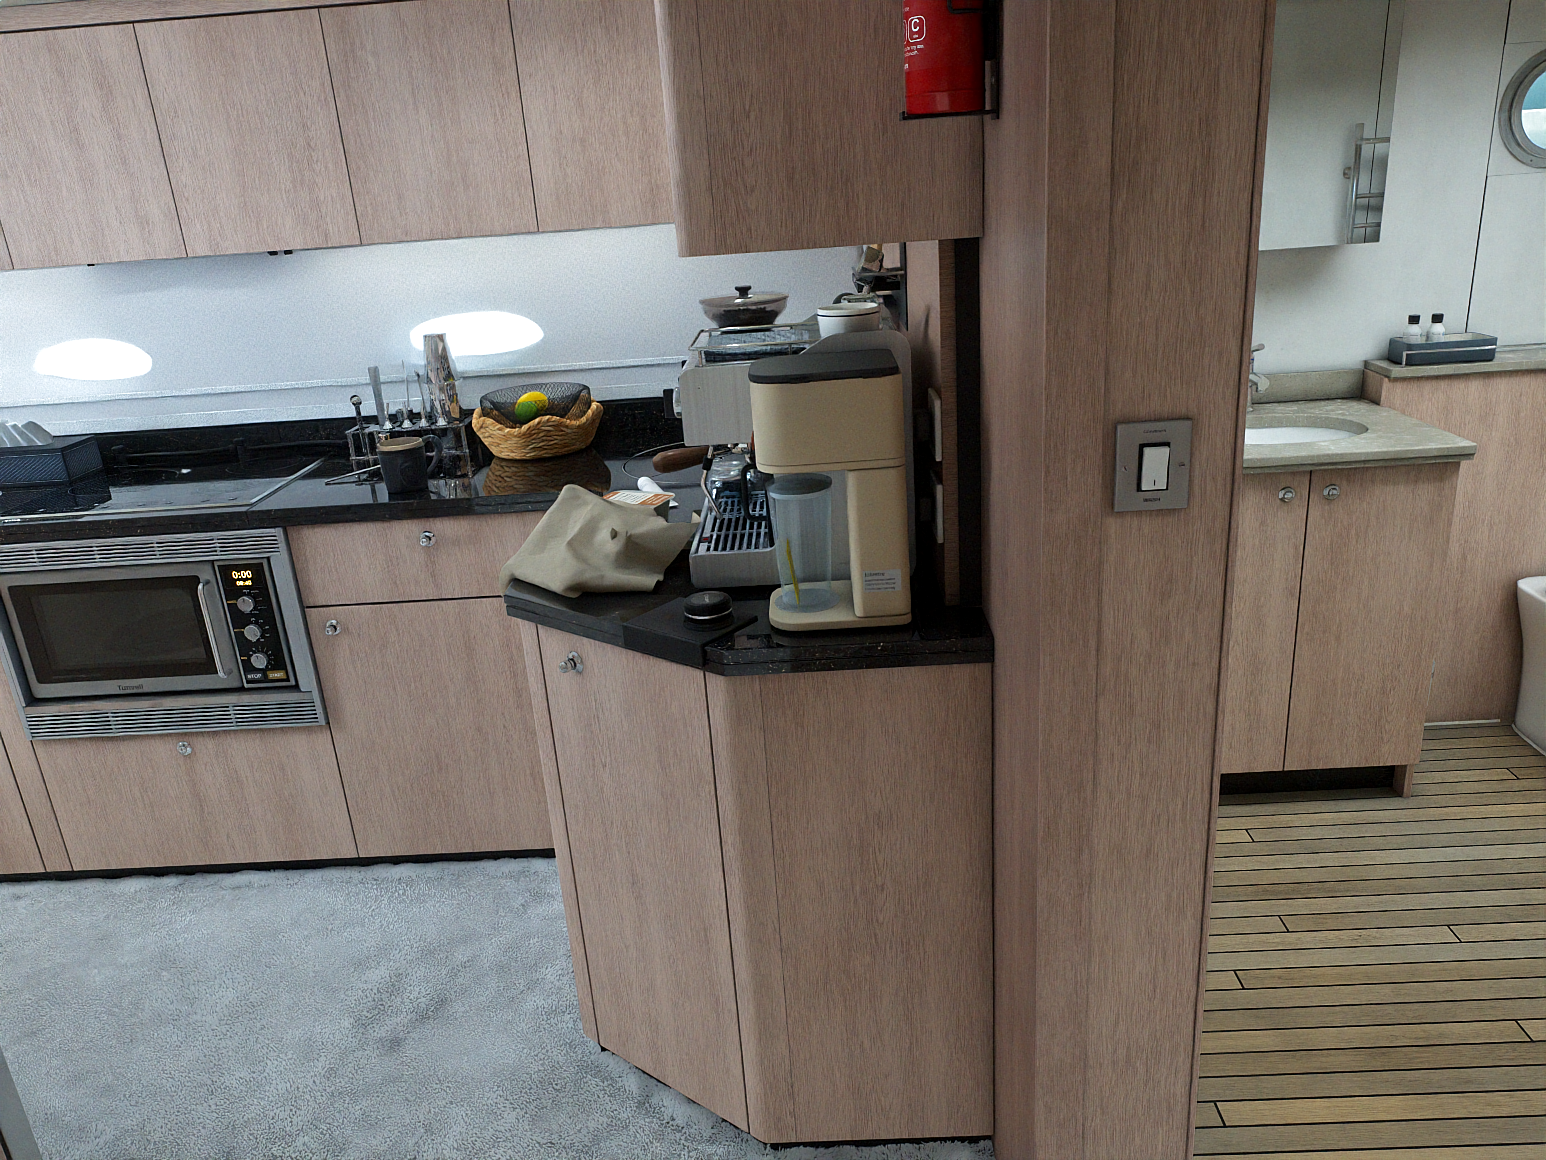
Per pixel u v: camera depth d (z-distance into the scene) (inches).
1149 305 40.87
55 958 96.94
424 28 94.14
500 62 94.89
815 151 53.24
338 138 97.19
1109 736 46.74
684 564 72.72
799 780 62.23
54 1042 87.09
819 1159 71.64
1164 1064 52.37
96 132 97.47
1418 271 108.04
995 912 64.13
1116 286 40.67
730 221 54.39
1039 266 41.90
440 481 98.27
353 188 98.55
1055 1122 53.37
